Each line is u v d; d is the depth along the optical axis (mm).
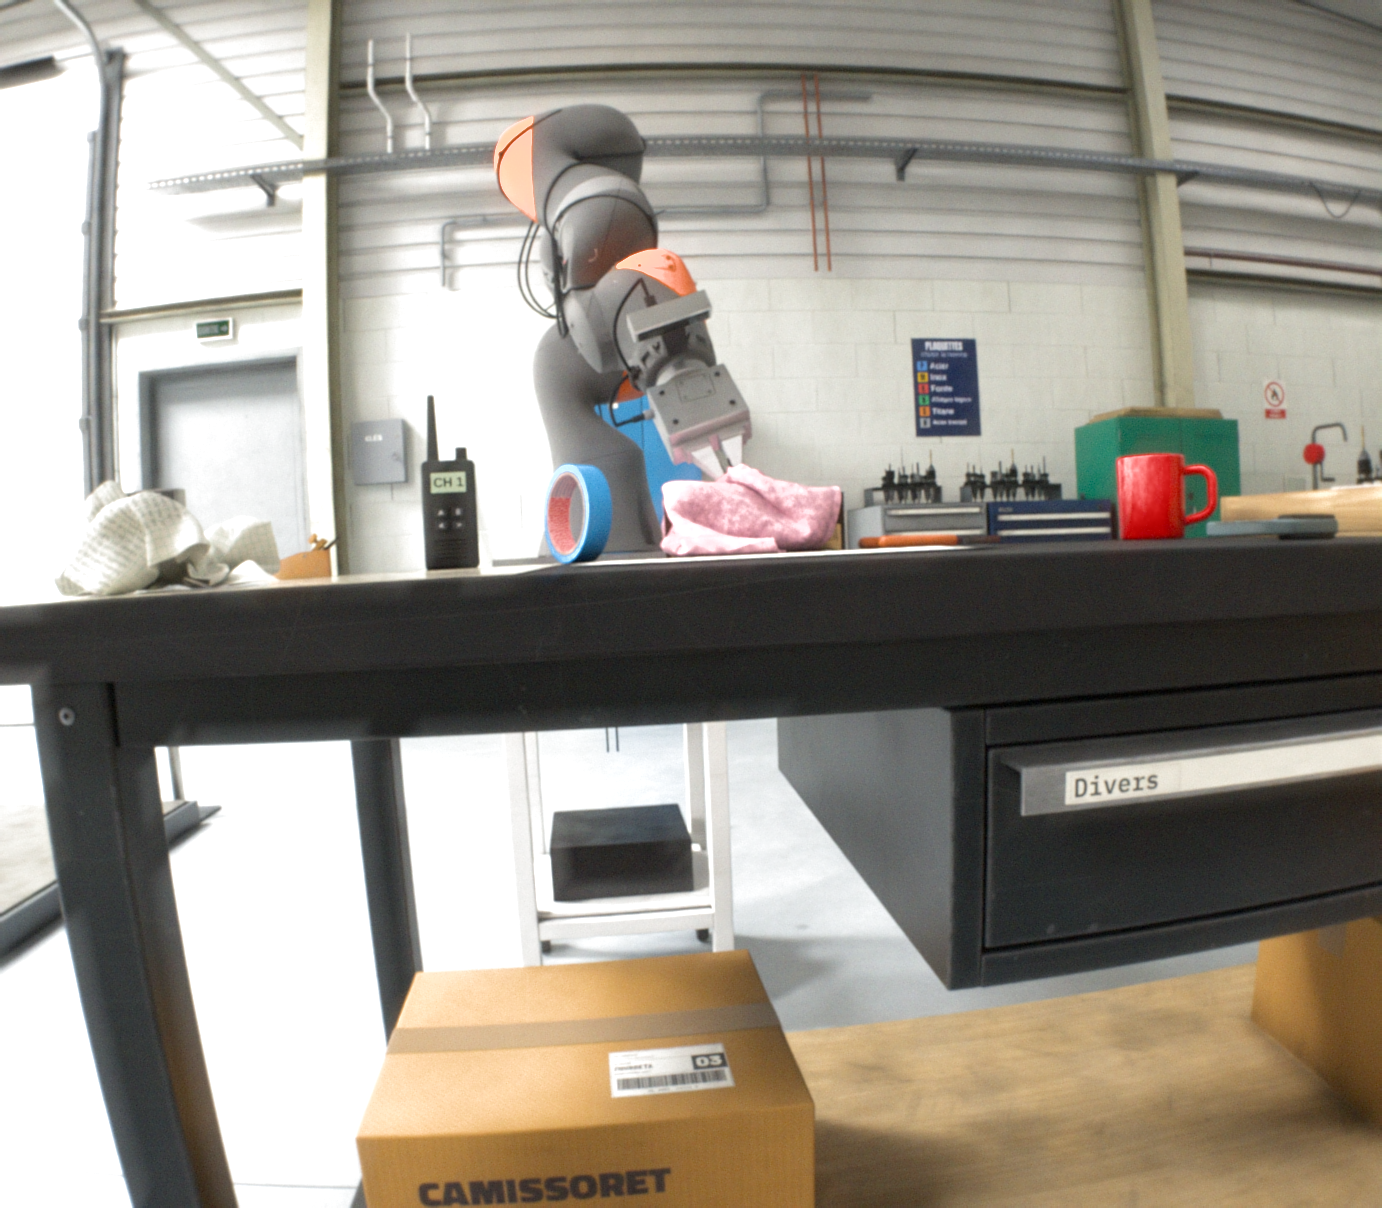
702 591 423
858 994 1630
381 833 1043
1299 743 456
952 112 5164
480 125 4994
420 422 5111
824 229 5176
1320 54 5285
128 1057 452
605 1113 667
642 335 953
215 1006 1620
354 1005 1645
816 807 824
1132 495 983
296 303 5006
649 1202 660
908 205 5194
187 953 1862
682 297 953
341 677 449
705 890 1626
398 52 4917
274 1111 1280
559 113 1231
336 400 5054
